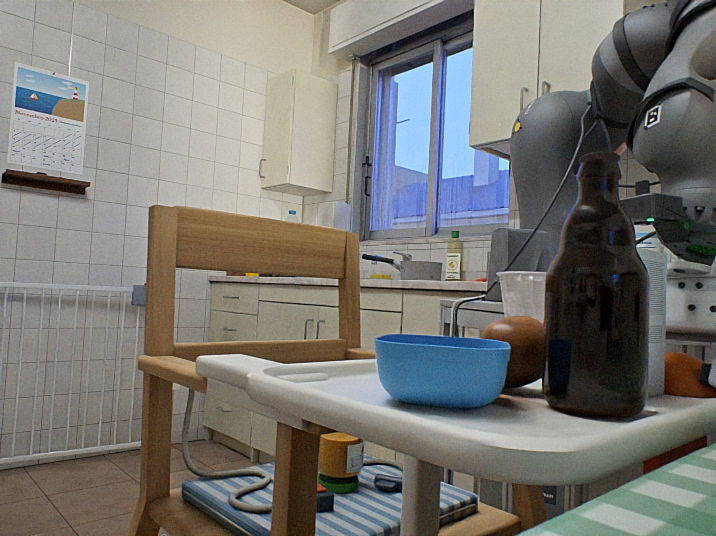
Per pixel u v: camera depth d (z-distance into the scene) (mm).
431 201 2739
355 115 3107
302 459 468
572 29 1814
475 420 362
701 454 299
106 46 2642
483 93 2063
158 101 2810
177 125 2878
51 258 2482
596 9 1757
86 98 2580
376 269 2894
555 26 1861
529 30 1934
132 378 2719
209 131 2997
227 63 3070
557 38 1852
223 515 618
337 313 2191
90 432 2589
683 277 548
